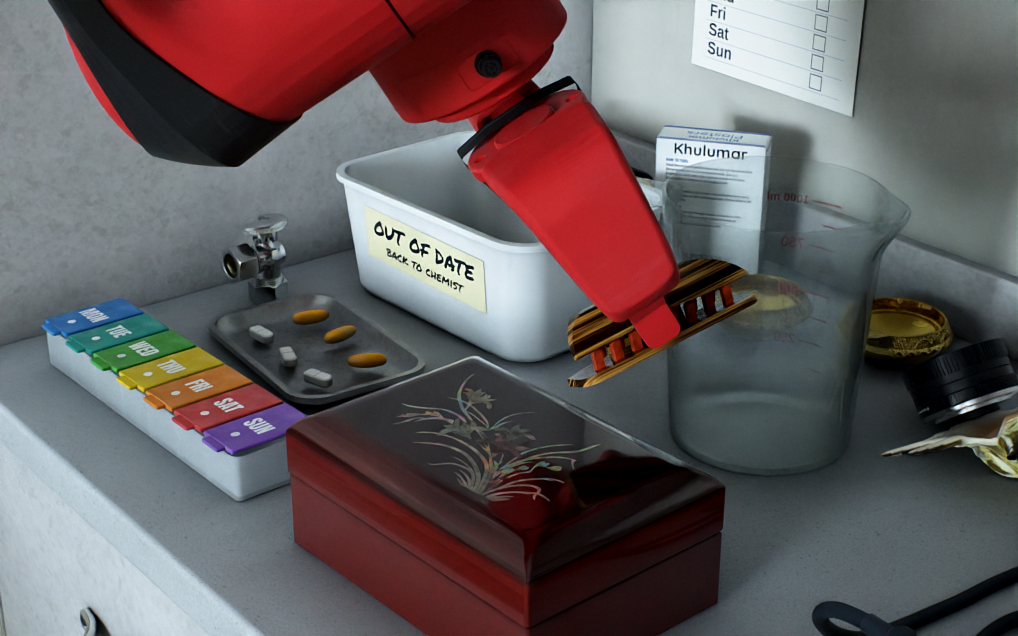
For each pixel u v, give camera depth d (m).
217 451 0.883
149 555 0.864
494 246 1.005
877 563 0.841
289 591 0.818
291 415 0.917
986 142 1.038
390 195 1.077
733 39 1.185
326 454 0.808
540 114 0.767
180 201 1.124
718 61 1.202
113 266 1.108
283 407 0.926
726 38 1.190
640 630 0.772
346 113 1.185
